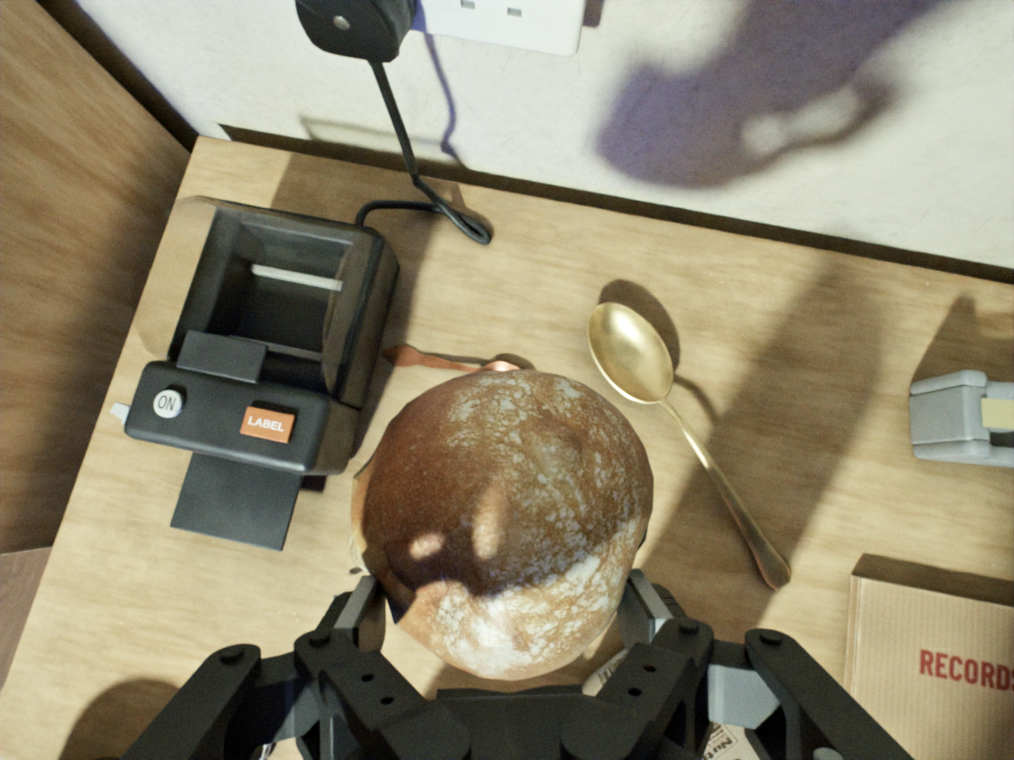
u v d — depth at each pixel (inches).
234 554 15.87
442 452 6.31
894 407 16.50
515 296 17.32
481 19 10.44
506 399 6.75
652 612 5.91
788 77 12.34
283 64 15.51
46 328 15.76
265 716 4.96
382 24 9.48
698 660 4.93
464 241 17.70
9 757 14.89
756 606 15.44
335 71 15.34
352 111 17.03
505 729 4.12
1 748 14.94
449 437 6.39
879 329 16.98
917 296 17.17
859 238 18.15
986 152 13.31
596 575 6.11
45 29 14.05
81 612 15.61
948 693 14.46
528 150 17.14
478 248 17.65
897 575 15.56
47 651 15.41
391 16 9.56
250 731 4.92
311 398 13.51
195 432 13.35
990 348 16.82
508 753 3.87
